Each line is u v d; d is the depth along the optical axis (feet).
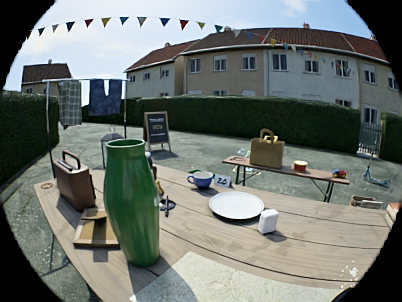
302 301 0.770
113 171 1.007
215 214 2.045
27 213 4.371
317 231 1.552
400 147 10.705
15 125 7.470
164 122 14.631
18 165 7.906
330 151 15.840
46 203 1.787
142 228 1.079
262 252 1.387
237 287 1.023
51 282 2.204
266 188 8.289
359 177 8.739
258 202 2.199
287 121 18.581
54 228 1.376
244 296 0.931
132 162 1.033
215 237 1.636
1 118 5.588
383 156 12.482
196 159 12.767
